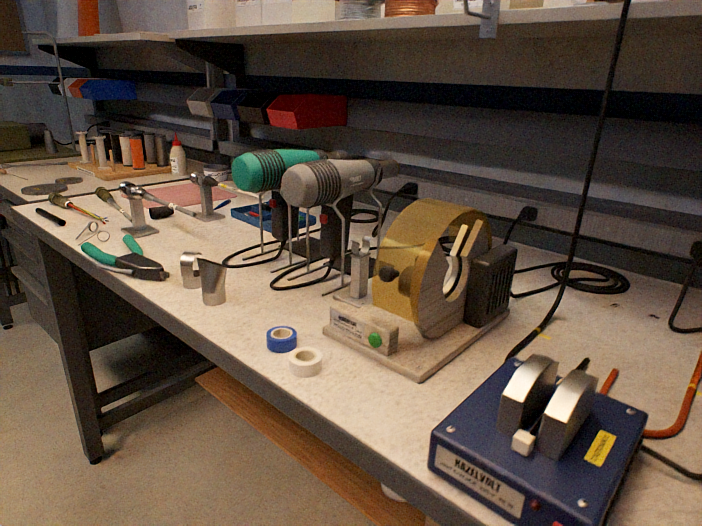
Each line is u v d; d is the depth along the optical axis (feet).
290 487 5.009
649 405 1.849
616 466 1.337
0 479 4.995
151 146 5.771
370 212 4.241
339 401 1.815
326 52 4.440
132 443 5.526
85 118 7.939
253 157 2.716
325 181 2.474
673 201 2.899
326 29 3.204
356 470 4.586
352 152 4.547
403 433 1.664
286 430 5.068
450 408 1.797
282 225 3.033
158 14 6.181
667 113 2.804
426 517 3.778
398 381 1.945
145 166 5.681
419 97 3.899
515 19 2.376
